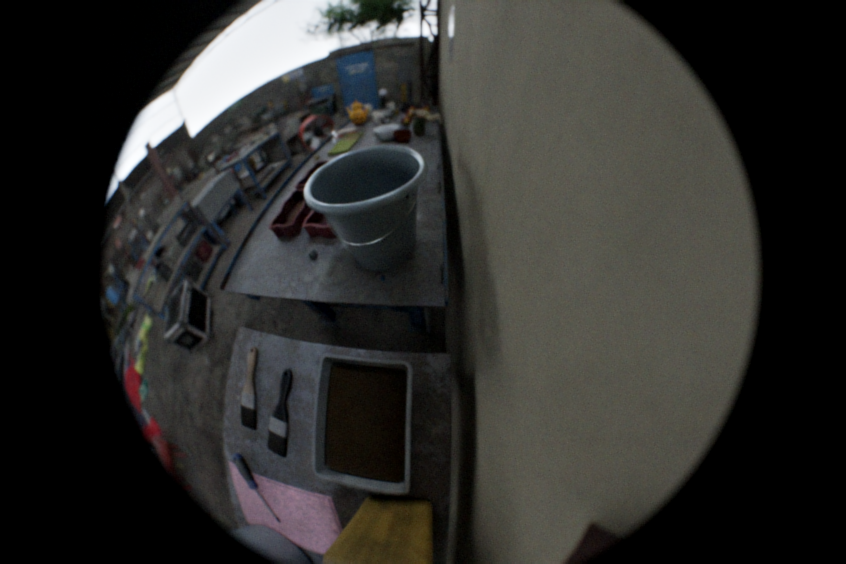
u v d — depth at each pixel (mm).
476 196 391
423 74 1786
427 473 252
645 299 51
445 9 617
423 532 112
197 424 554
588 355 84
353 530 94
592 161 77
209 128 4213
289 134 2451
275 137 2219
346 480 208
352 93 4022
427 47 2992
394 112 1449
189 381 768
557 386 108
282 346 383
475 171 387
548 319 134
